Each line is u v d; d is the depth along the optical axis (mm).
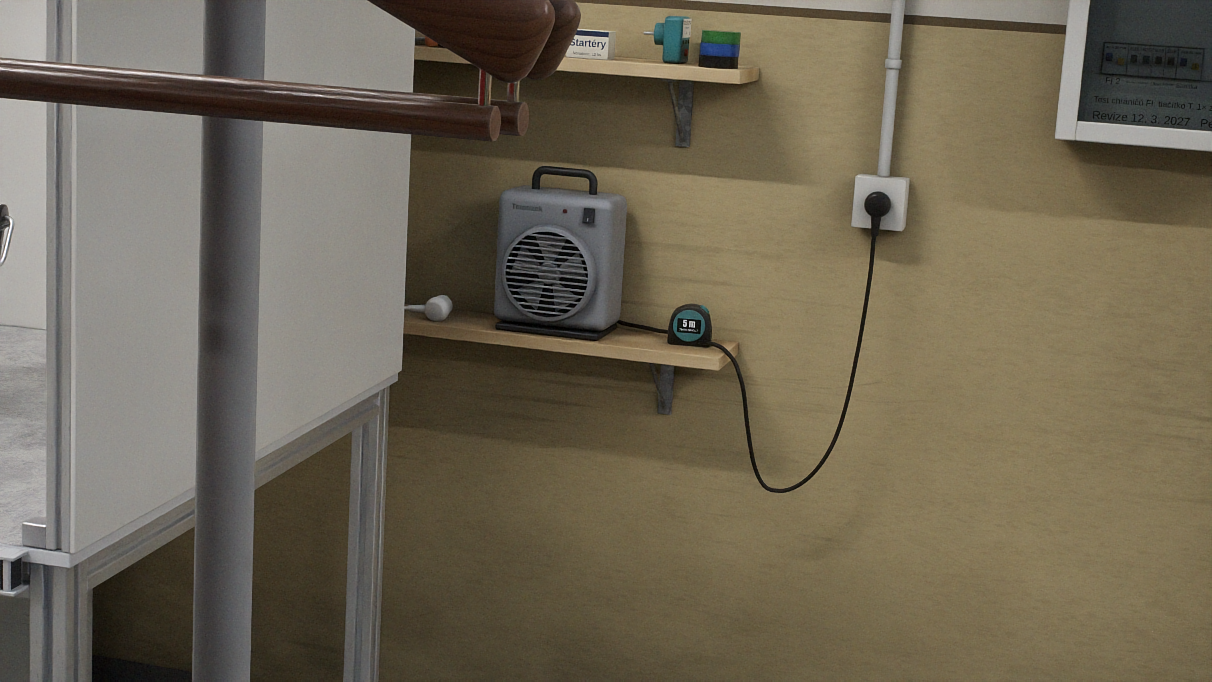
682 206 3092
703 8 3025
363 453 2980
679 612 3217
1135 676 3012
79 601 2060
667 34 2947
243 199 839
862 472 3083
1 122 3086
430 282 3243
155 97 607
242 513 869
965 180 2954
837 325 3052
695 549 3189
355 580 3012
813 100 3000
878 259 3015
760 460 3129
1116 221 2899
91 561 2076
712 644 3210
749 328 3095
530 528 3270
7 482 2251
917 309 3010
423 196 3220
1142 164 2873
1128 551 2981
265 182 2391
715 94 3044
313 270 2580
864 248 3018
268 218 2412
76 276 1947
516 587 3297
